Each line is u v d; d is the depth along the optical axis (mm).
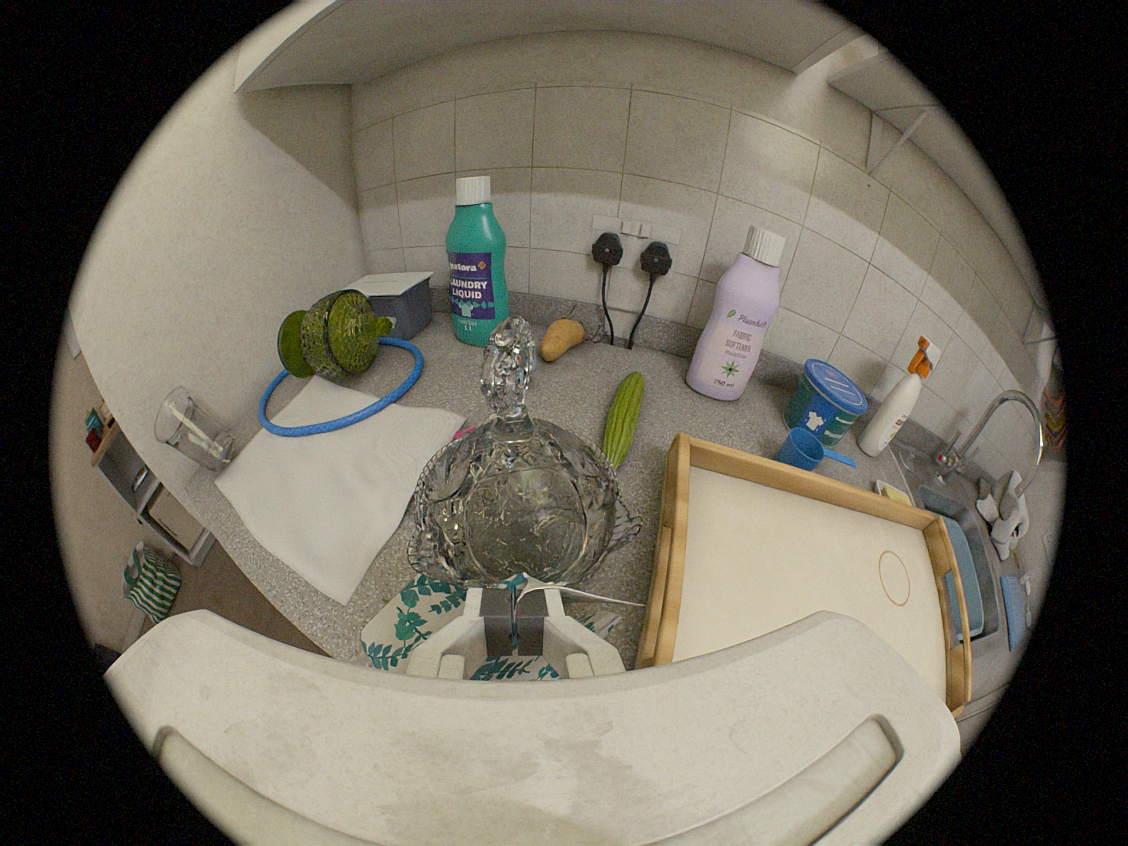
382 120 328
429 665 59
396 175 422
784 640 55
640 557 282
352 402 411
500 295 461
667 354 547
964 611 110
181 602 659
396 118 327
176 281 175
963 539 292
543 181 401
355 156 393
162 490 645
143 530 588
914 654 136
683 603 223
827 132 182
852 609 198
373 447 352
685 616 215
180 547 749
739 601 221
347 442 358
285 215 330
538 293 555
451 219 481
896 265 259
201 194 140
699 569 244
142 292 115
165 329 184
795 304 406
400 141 366
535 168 386
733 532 269
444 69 254
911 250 222
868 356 393
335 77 183
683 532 221
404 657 181
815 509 287
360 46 122
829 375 367
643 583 263
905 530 255
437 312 631
